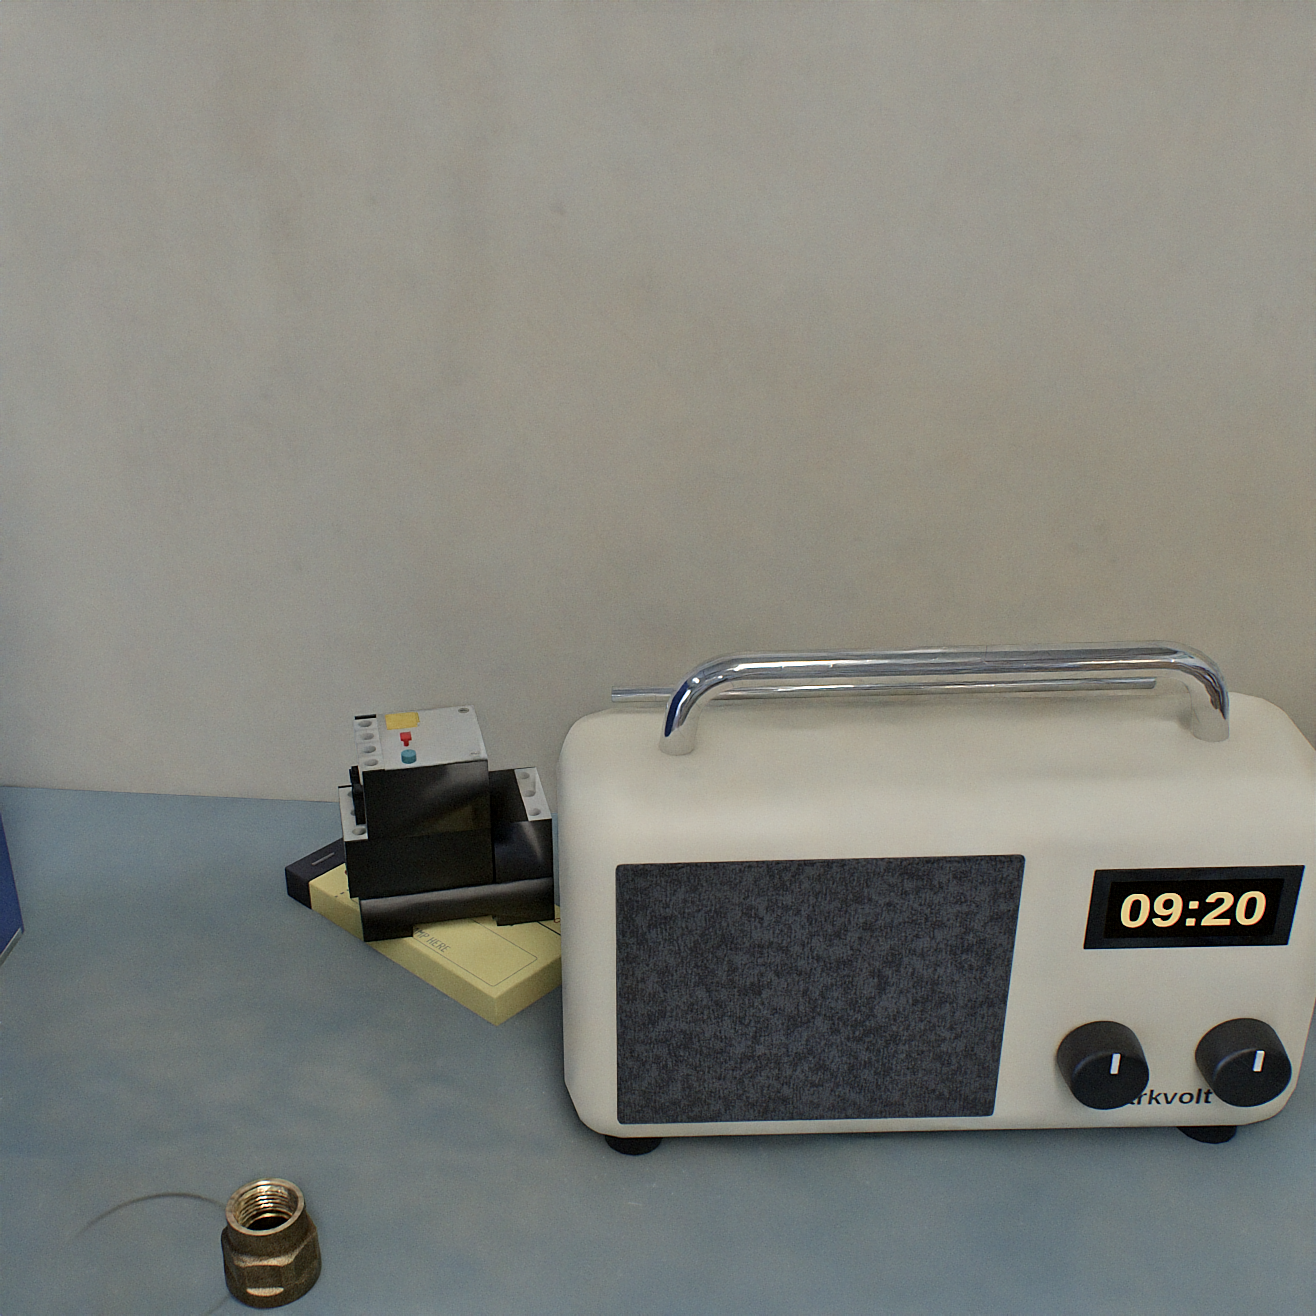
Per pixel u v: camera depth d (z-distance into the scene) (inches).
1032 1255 23.32
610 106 27.35
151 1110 26.23
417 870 28.22
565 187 28.04
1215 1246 23.40
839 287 28.23
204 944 29.82
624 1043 23.34
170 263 29.52
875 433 29.33
